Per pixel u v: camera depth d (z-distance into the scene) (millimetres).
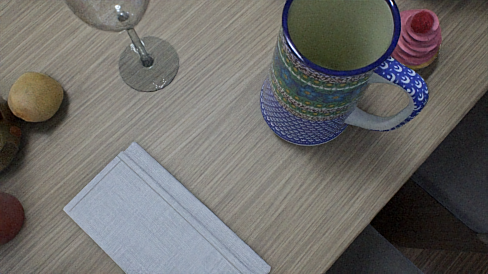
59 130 429
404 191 792
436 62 443
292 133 394
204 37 455
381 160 415
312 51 410
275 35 455
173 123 429
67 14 465
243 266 378
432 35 387
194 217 395
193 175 414
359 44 351
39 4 469
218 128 427
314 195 407
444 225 772
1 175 417
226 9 464
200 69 445
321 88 289
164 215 392
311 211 402
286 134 404
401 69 271
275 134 424
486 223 663
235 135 425
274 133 424
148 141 424
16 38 458
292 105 337
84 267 392
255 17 461
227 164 416
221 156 419
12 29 461
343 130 413
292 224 399
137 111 433
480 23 454
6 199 384
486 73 438
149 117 431
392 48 268
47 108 402
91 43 455
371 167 413
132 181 401
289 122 373
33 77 400
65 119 432
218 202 406
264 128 426
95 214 393
